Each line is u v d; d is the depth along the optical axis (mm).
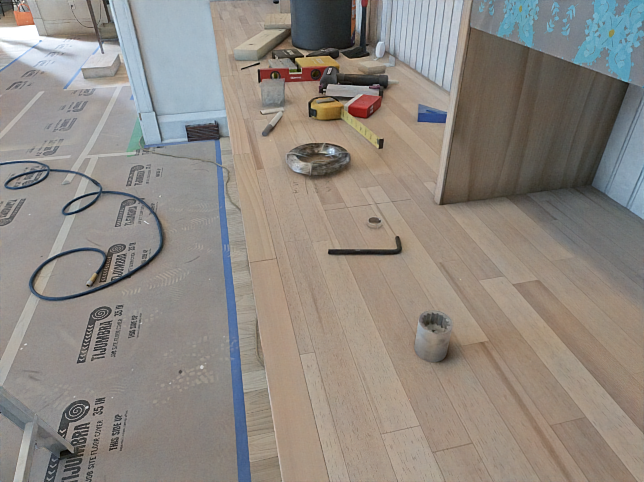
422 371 481
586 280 599
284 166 896
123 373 1605
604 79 697
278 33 1815
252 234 700
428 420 434
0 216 2498
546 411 440
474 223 717
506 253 651
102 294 1954
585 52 411
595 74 688
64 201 2627
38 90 4453
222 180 2817
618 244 665
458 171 733
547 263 630
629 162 731
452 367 485
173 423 1440
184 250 2212
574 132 741
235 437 1398
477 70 642
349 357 498
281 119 1114
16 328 1793
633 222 713
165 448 1372
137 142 3333
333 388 465
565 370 480
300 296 581
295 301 574
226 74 1462
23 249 2237
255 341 1711
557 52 444
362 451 409
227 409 1480
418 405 447
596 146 768
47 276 2060
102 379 1585
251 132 1047
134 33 2890
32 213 2520
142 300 1919
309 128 1062
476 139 706
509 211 745
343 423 432
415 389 463
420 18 1393
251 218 738
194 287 1983
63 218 2472
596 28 395
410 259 642
